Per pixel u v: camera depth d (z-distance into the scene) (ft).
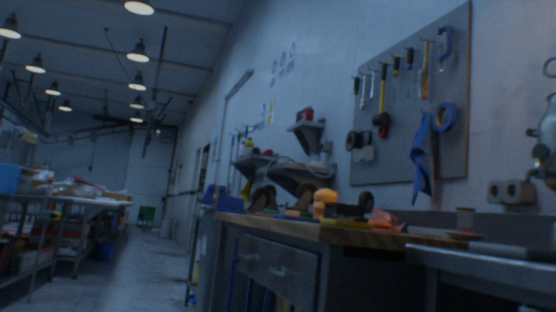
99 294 15.382
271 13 18.025
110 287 16.810
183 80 41.651
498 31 5.636
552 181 3.434
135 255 27.577
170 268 23.742
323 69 11.344
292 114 13.183
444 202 6.080
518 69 5.221
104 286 16.863
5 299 13.192
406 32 7.768
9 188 11.118
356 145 8.435
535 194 4.716
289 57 14.447
